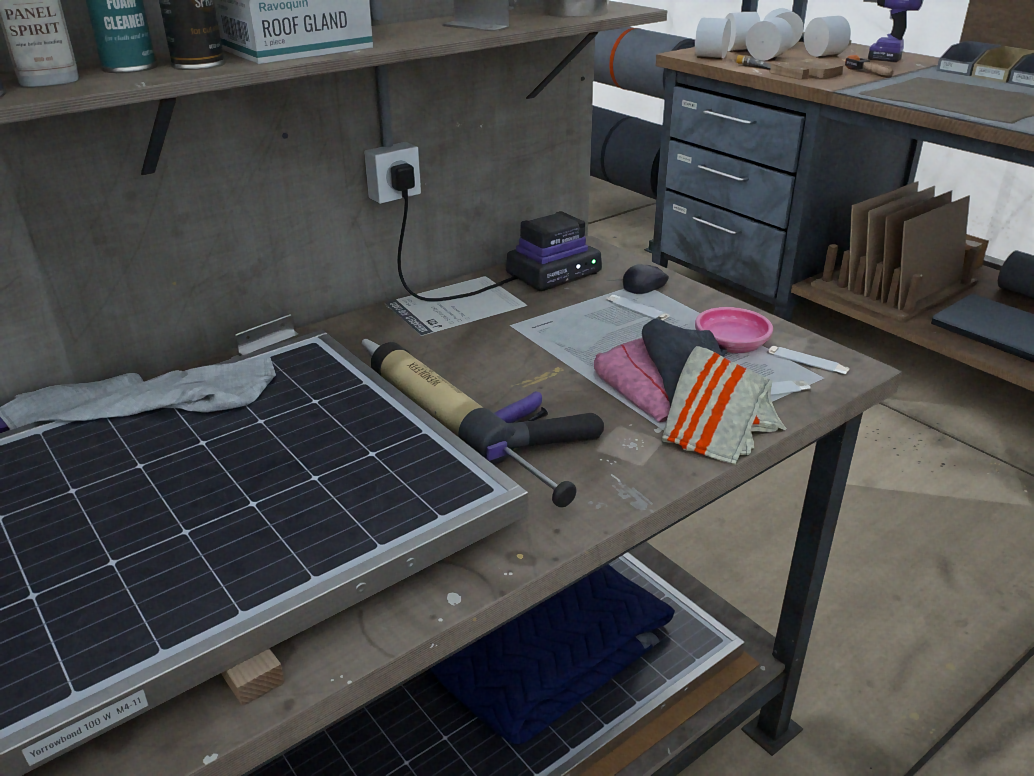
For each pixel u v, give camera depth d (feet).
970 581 7.129
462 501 3.284
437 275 5.542
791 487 8.187
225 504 3.276
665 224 11.566
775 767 5.702
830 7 12.613
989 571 7.226
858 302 9.858
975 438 8.843
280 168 4.603
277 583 2.924
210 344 4.769
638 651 5.349
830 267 10.174
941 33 11.528
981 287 10.252
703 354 4.120
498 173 5.509
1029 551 7.427
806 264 10.457
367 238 5.110
